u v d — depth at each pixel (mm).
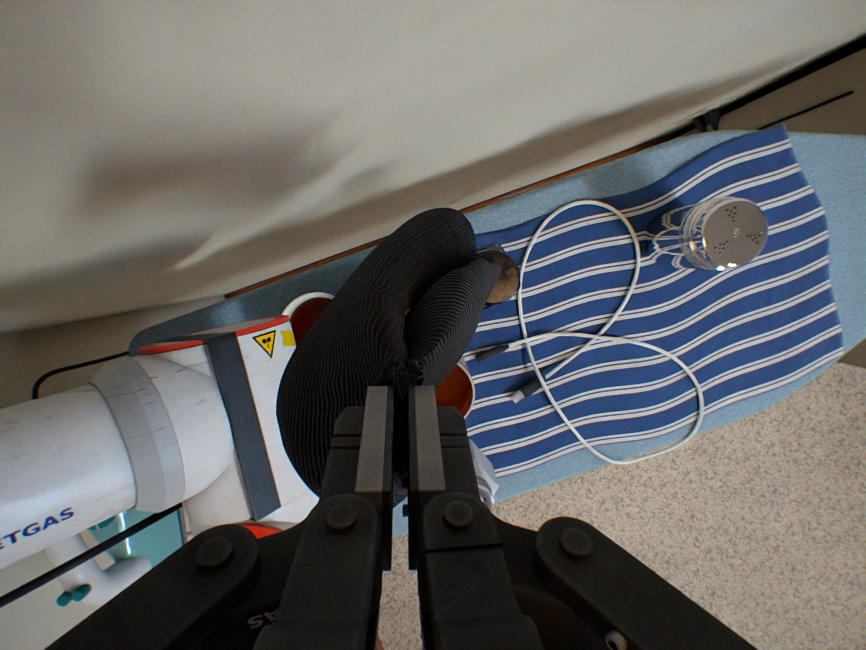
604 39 297
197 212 360
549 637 72
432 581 66
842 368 1482
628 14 269
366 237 1108
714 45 422
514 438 562
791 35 504
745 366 555
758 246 428
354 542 71
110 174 233
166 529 555
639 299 542
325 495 86
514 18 221
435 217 210
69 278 427
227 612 65
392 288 152
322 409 147
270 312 536
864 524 1559
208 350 322
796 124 876
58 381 671
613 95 483
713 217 424
